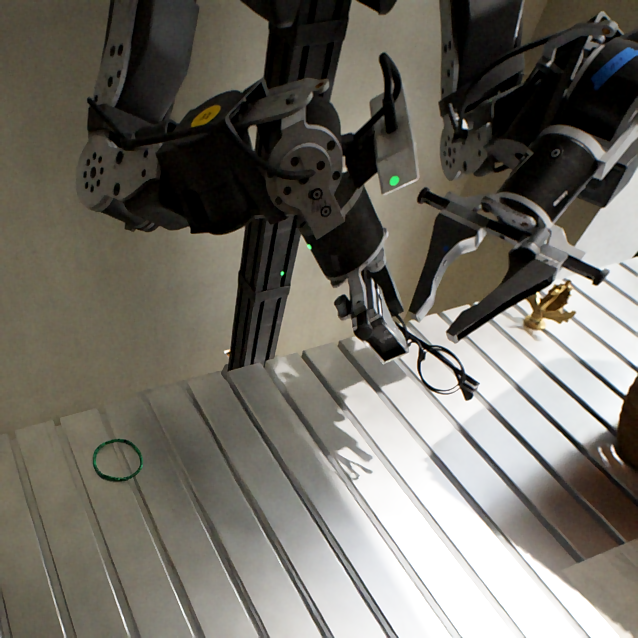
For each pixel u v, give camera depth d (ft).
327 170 1.165
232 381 2.045
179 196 1.462
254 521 1.688
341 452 1.844
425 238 3.710
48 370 3.466
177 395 1.994
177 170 1.376
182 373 3.937
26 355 3.308
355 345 2.150
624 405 1.684
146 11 1.388
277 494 1.746
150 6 1.379
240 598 1.586
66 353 3.406
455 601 1.538
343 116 2.796
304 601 1.581
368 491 1.753
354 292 1.372
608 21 1.202
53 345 3.319
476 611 1.521
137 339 3.521
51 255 2.841
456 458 1.829
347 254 1.346
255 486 1.763
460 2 1.646
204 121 1.285
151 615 1.514
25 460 1.822
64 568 1.595
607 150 1.292
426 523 1.685
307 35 1.672
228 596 1.546
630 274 2.416
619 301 2.308
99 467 1.806
